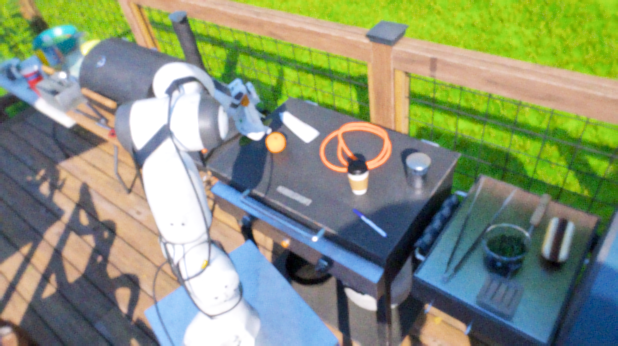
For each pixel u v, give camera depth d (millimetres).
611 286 873
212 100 842
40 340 2255
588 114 1282
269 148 1544
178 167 800
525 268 1161
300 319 1216
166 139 822
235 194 1570
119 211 2851
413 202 1313
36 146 3539
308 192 1408
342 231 1275
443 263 1209
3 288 2538
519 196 1334
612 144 3140
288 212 1389
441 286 1161
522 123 3422
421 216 1322
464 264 1197
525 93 1364
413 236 1372
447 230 1285
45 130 3693
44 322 2337
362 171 1291
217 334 1119
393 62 1613
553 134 3342
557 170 3054
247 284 1323
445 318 2016
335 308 1933
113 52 2096
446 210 1369
